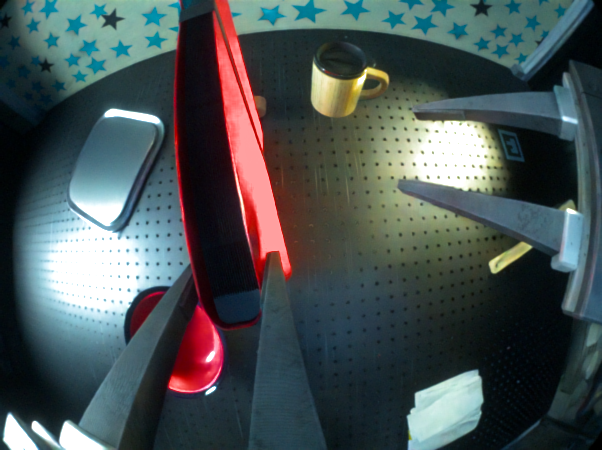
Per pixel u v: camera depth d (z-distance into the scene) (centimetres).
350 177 42.2
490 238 40.1
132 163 41.8
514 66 46.8
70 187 41.4
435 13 38.8
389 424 34.2
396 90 45.6
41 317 36.7
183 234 40.7
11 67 18.5
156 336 6.6
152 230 40.8
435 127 44.1
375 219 40.9
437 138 43.6
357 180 42.1
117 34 36.2
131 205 40.7
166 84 46.6
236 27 46.5
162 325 7.0
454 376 35.5
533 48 35.3
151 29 39.5
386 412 34.8
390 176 42.2
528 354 35.0
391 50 47.9
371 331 37.8
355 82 34.4
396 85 45.8
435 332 37.4
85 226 41.0
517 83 48.3
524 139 44.4
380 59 47.2
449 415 31.9
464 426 31.1
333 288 39.1
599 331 48.5
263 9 41.9
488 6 29.5
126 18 32.6
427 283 39.0
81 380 34.4
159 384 5.7
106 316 37.8
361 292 38.9
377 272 39.4
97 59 41.0
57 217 41.5
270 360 5.8
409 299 38.6
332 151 43.0
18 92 30.1
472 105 10.0
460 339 36.9
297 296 38.9
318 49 33.3
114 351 36.5
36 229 41.0
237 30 47.5
